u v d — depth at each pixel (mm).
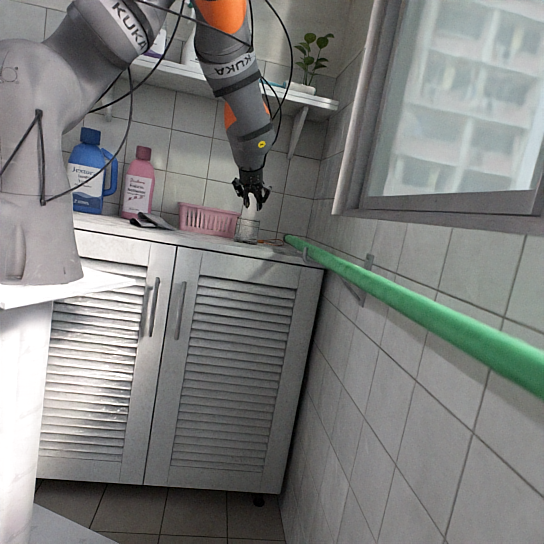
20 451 867
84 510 1219
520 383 268
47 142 740
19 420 849
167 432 1216
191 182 1502
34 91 698
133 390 1180
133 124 1442
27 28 1350
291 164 1537
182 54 1423
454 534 508
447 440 549
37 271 763
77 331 1133
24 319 810
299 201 1566
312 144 1534
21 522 910
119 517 1216
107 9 731
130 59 810
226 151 1499
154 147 1464
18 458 867
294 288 1189
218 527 1245
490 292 509
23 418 855
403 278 741
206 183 1511
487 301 512
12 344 808
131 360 1169
